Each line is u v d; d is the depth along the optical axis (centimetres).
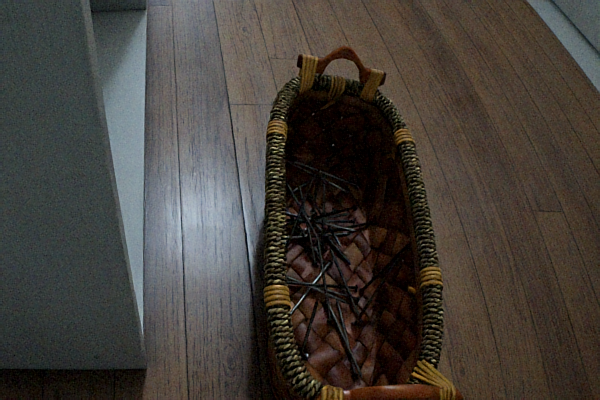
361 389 37.9
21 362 54.2
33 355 51.9
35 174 25.4
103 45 76.2
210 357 57.5
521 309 59.8
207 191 69.1
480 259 63.9
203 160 71.8
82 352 51.1
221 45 85.2
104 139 23.6
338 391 38.8
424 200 51.0
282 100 57.8
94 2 79.4
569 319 58.8
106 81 71.8
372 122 62.9
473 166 72.4
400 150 55.6
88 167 25.2
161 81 80.2
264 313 60.2
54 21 17.3
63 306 40.5
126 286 37.5
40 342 48.2
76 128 22.6
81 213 28.8
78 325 44.3
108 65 73.6
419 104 79.1
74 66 19.4
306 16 90.9
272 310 44.9
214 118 76.0
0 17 16.8
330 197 68.4
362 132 65.5
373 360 56.7
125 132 66.5
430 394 36.5
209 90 79.1
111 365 55.3
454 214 67.6
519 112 80.1
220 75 81.0
